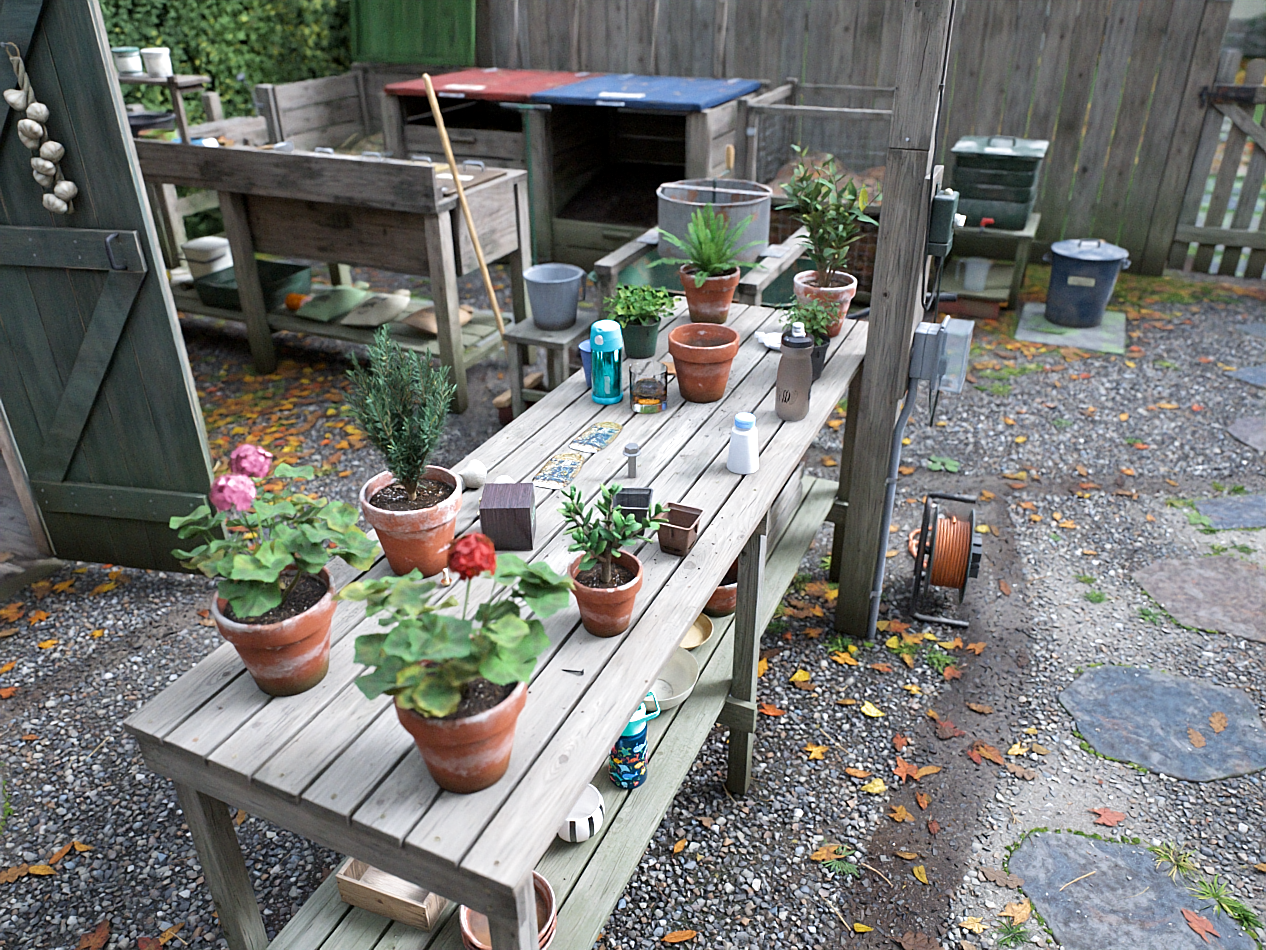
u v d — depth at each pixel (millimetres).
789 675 2515
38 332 2585
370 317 4143
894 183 2074
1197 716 2353
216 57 5981
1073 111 5233
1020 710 2388
